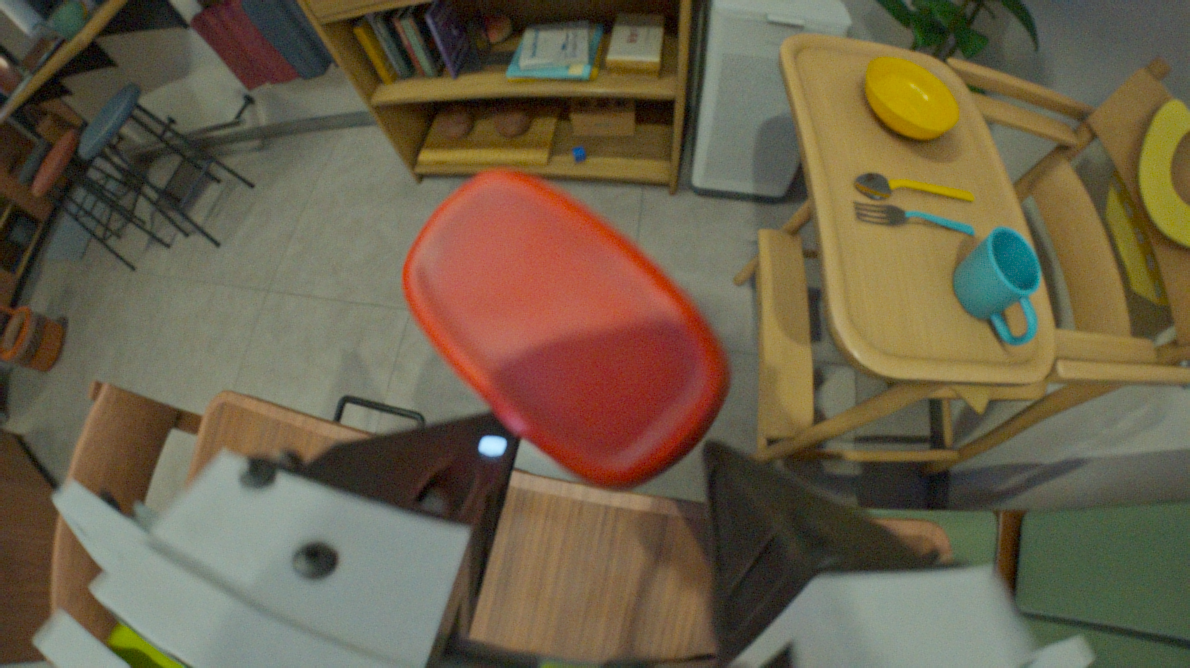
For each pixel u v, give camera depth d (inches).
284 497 2.17
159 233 67.59
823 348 38.66
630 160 47.67
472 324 3.79
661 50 34.50
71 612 11.46
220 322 55.03
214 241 59.98
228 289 57.02
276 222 59.75
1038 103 13.29
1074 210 13.74
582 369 3.56
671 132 48.18
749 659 2.37
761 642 2.32
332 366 48.46
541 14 40.98
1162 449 8.62
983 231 11.96
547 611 10.87
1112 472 11.66
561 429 3.55
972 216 12.26
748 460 4.04
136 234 70.13
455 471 3.10
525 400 3.64
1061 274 18.07
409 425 44.05
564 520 11.77
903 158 13.72
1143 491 9.23
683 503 11.31
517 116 47.95
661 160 46.92
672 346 3.43
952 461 26.25
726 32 27.71
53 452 55.07
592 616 10.60
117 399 15.04
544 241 3.72
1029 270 9.21
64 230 83.98
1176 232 7.12
